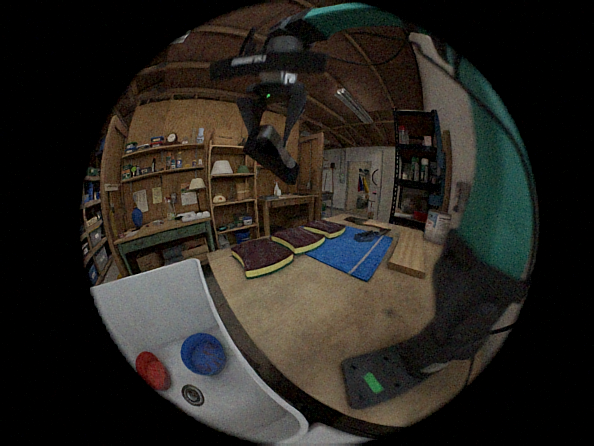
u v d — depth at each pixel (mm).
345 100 1552
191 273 296
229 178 1738
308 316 167
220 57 448
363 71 883
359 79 1071
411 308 157
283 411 98
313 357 105
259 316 159
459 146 288
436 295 63
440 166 497
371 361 85
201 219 1114
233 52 448
